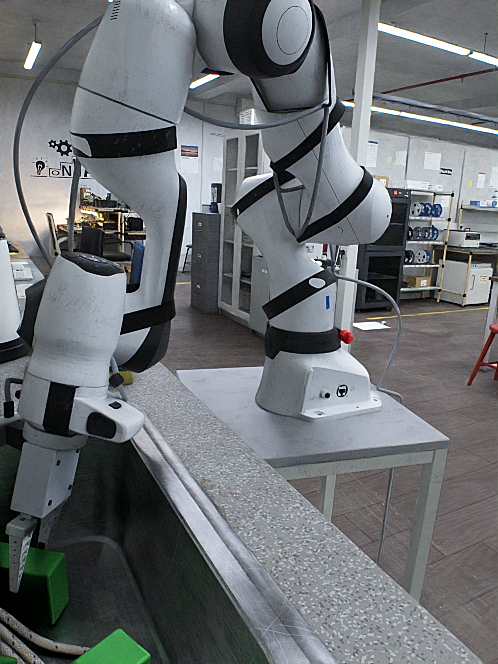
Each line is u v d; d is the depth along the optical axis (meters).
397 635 0.343
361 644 0.335
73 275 0.486
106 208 6.284
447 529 1.899
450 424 2.849
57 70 6.673
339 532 0.454
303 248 0.829
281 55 0.481
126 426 0.495
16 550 0.496
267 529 0.454
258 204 0.773
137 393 0.753
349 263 3.678
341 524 1.909
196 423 0.663
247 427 0.767
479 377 3.683
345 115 9.018
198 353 3.944
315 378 0.803
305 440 0.734
